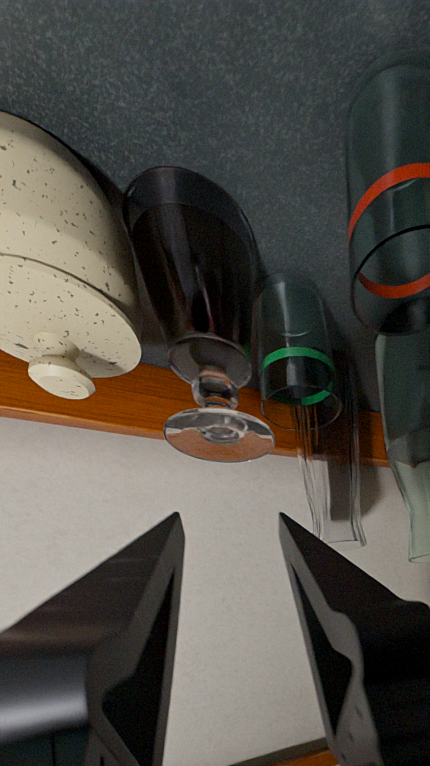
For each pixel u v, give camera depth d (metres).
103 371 0.295
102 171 0.259
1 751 0.061
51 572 0.400
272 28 0.208
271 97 0.233
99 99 0.227
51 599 0.082
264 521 0.504
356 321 0.392
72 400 0.389
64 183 0.231
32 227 0.220
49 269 0.225
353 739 0.088
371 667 0.076
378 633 0.077
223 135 0.247
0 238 0.217
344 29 0.211
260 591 0.495
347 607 0.090
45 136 0.233
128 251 0.268
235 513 0.487
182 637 0.449
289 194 0.280
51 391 0.264
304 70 0.224
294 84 0.229
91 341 0.262
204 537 0.468
